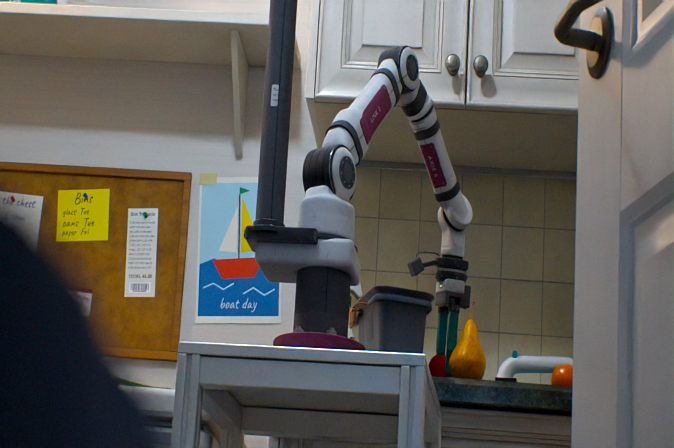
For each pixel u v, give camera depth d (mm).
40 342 119
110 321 3539
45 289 120
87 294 128
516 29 3244
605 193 1589
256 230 2628
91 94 3676
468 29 3604
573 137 3318
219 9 3694
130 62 3684
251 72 3651
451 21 3263
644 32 1552
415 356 2417
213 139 3623
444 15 3263
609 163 1587
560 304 3453
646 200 1490
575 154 3406
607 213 1578
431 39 3266
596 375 1564
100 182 3615
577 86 3205
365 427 2761
